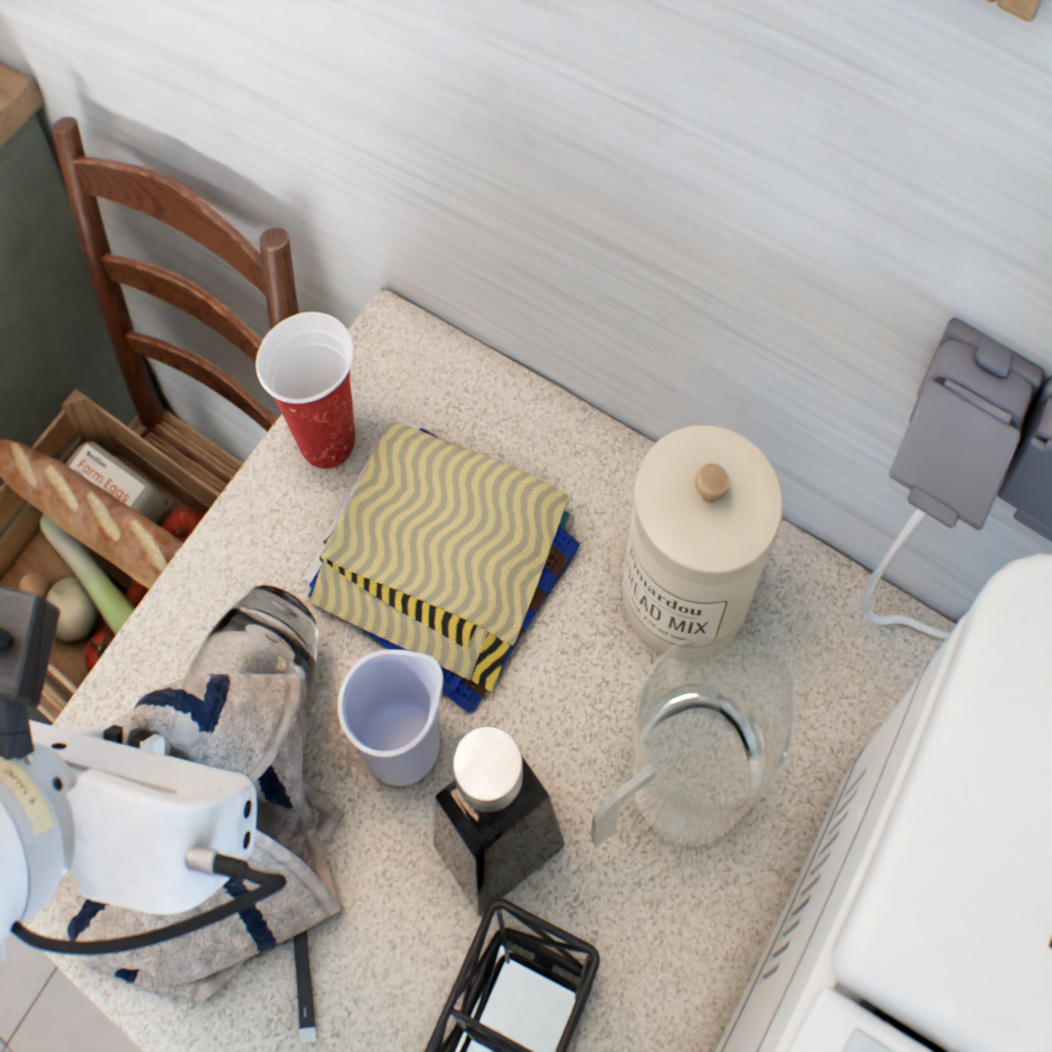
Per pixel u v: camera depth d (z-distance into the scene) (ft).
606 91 2.100
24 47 3.467
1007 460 1.841
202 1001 2.198
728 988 2.238
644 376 2.739
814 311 2.195
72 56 3.308
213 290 3.988
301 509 2.826
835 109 1.793
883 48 1.641
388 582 2.616
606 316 2.653
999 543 2.332
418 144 2.596
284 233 3.124
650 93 2.034
